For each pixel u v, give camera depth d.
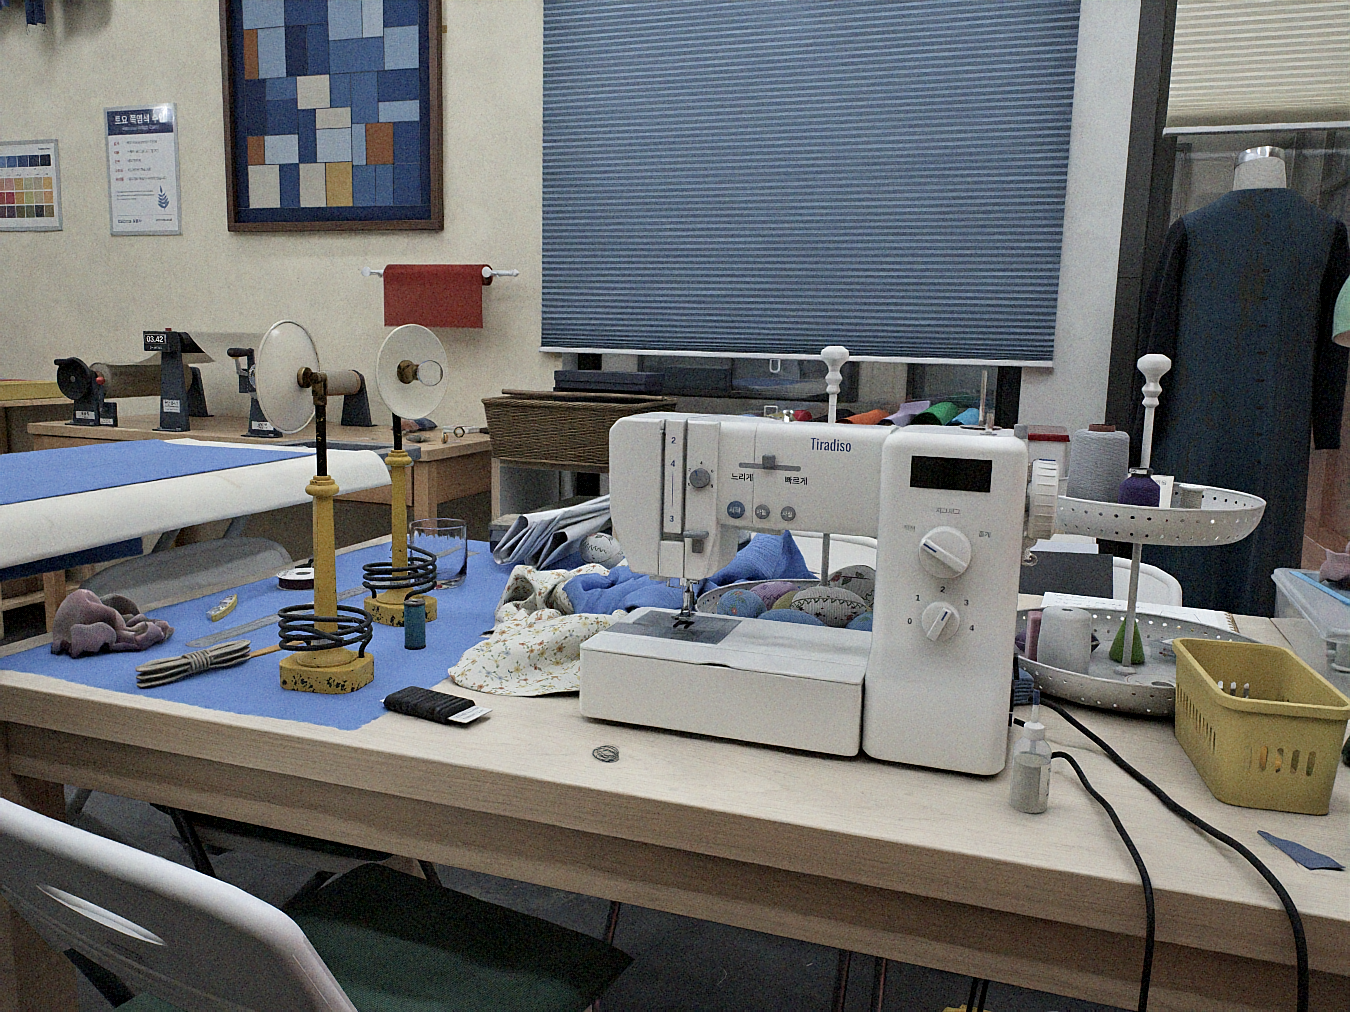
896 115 2.842
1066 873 0.758
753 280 3.029
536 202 3.254
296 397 1.083
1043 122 2.728
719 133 3.006
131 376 3.372
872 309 2.930
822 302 2.974
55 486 1.391
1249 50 2.554
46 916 0.845
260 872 2.164
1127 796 0.885
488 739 0.975
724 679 0.966
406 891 1.172
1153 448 2.573
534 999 0.989
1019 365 2.812
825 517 0.973
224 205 3.639
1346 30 2.480
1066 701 1.120
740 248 3.031
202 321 3.737
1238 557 2.475
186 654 1.124
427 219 3.373
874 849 0.804
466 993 0.989
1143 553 2.602
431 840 0.970
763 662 0.973
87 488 1.377
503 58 3.225
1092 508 1.089
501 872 0.949
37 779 1.177
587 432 2.794
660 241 3.104
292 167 3.513
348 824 0.999
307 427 3.383
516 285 3.314
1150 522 1.061
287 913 1.128
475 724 1.012
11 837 0.710
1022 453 0.891
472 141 3.297
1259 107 2.565
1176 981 0.767
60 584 3.382
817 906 0.852
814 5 2.870
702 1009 1.757
